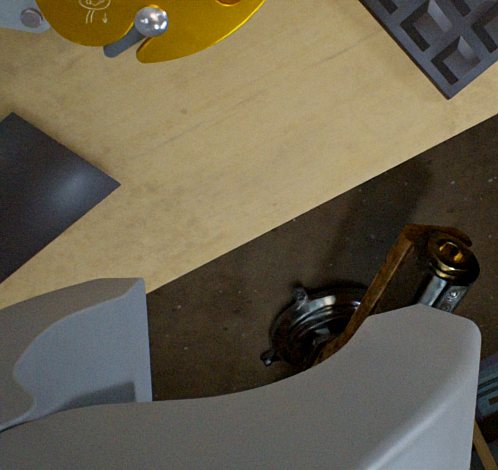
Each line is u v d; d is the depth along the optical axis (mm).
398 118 405
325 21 352
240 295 1979
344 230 1942
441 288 1576
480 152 1913
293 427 106
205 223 411
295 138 392
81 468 95
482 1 364
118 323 159
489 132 1876
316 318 2024
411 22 359
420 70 389
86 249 396
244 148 385
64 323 140
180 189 390
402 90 394
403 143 419
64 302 153
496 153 1935
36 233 369
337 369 124
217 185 396
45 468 95
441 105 409
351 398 114
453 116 417
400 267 1663
